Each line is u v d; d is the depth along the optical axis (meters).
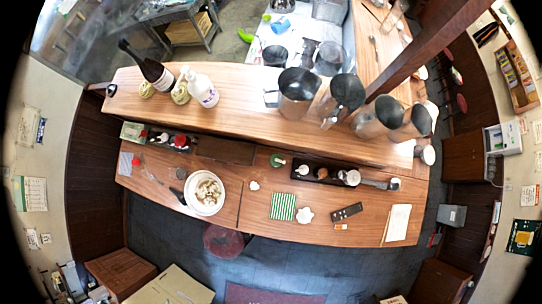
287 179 0.755
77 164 0.753
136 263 1.209
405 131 0.440
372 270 1.421
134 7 0.835
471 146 1.043
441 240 1.380
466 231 0.991
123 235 1.379
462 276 0.671
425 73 0.766
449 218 1.237
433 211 1.494
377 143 0.542
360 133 0.515
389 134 0.527
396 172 0.756
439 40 0.175
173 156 0.768
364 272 1.421
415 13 1.742
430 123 0.399
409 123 0.404
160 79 0.472
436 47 0.196
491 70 0.640
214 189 0.711
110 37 0.763
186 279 1.281
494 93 0.685
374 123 0.417
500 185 0.610
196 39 1.544
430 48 0.209
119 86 0.586
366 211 0.732
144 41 1.242
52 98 0.354
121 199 1.405
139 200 1.524
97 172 1.027
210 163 0.764
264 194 0.746
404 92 0.573
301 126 0.550
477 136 0.946
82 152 0.812
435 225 1.466
